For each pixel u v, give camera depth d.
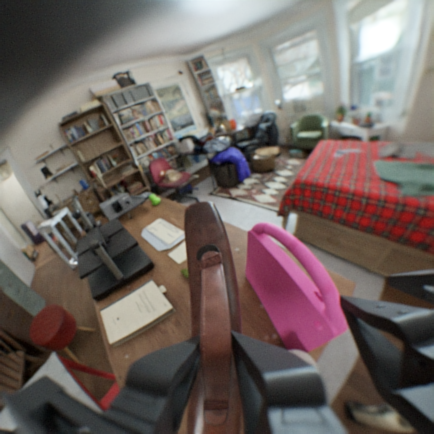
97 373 0.549
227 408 0.055
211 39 1.690
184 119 2.863
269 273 0.239
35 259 3.236
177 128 2.884
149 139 2.499
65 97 2.076
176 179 2.220
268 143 2.097
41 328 0.941
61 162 2.434
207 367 0.064
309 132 1.585
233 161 1.879
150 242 0.731
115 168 2.742
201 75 2.346
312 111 1.481
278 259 0.204
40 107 2.003
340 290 0.172
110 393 0.589
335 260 0.613
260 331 0.240
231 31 1.411
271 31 1.153
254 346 0.050
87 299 1.635
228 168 1.967
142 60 2.109
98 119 2.358
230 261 0.125
